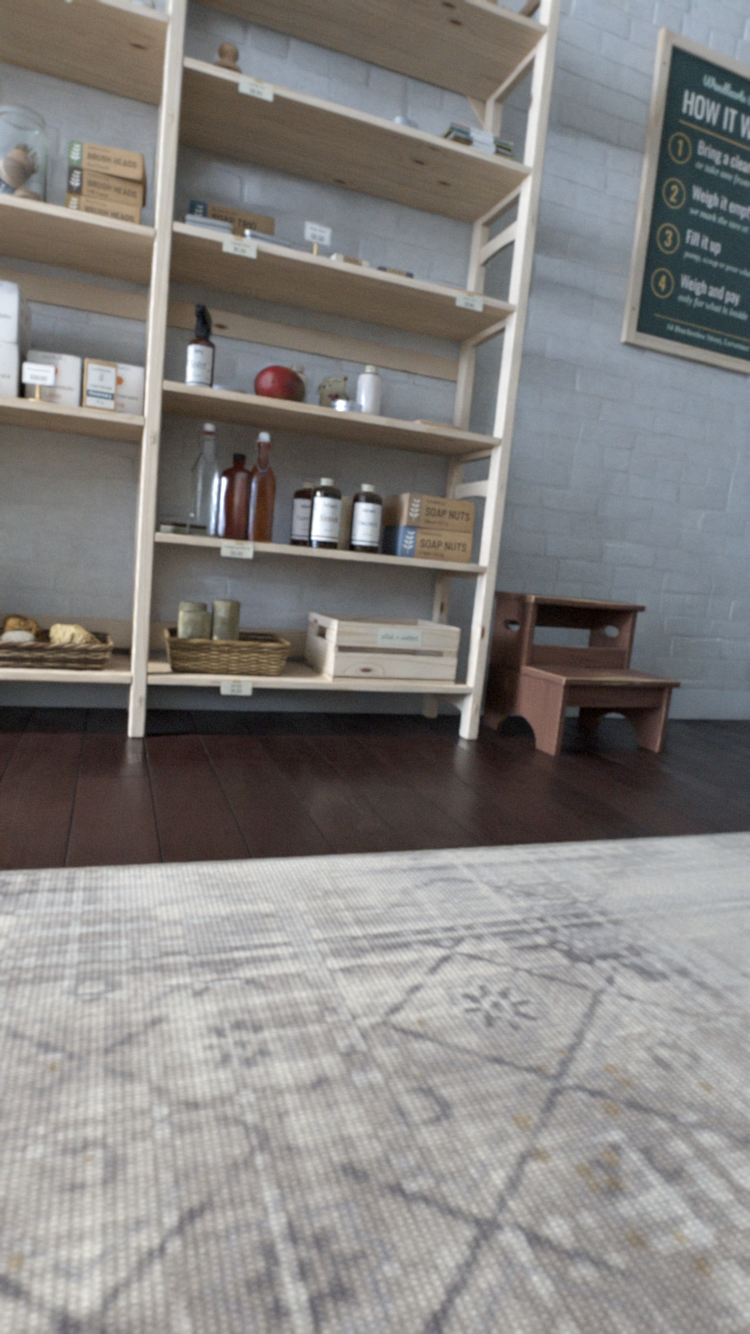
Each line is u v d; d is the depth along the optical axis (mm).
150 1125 535
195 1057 613
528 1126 570
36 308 1673
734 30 2165
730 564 2505
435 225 1960
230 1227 459
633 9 2043
